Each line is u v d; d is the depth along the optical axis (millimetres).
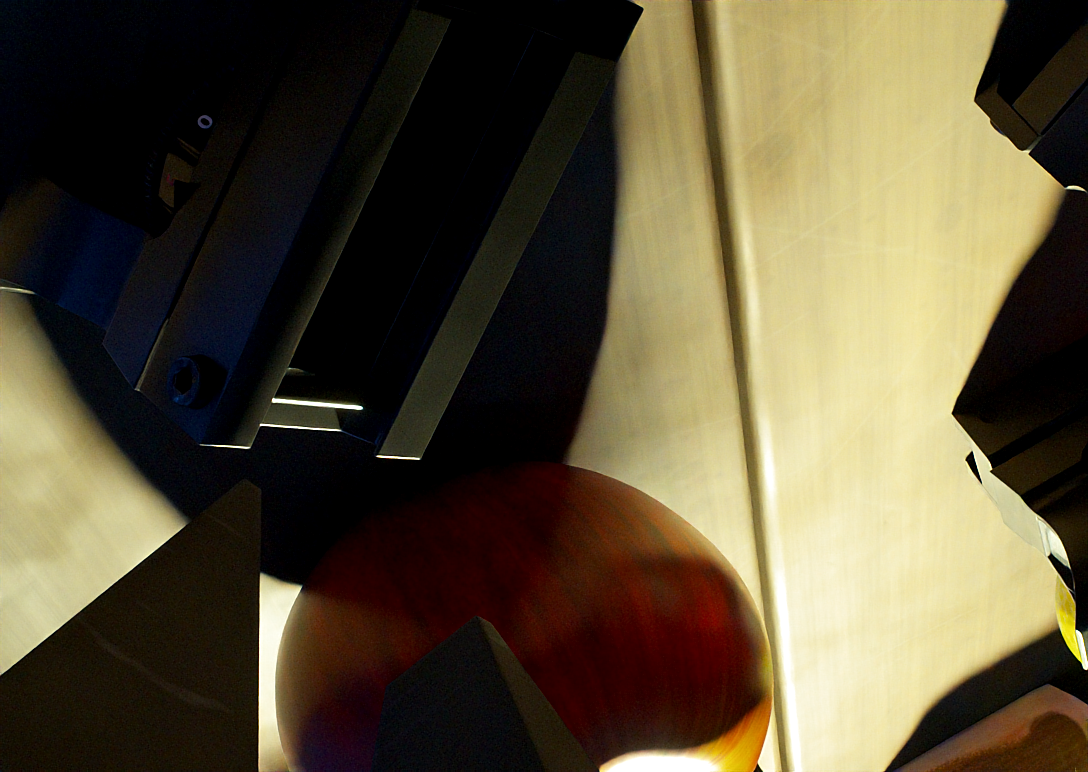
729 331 372
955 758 590
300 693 339
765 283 363
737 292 366
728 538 433
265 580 366
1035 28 340
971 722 592
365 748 328
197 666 130
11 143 260
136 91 263
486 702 161
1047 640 568
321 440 340
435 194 239
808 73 322
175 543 142
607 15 237
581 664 323
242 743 125
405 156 237
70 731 113
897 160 352
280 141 225
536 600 326
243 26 232
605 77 237
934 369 416
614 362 361
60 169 262
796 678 508
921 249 378
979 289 399
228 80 241
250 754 125
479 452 364
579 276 337
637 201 328
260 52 230
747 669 340
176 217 237
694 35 305
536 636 323
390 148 232
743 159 332
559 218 323
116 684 121
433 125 234
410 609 329
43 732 111
